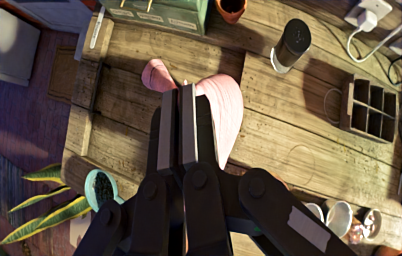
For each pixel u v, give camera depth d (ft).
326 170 1.472
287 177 1.504
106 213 0.209
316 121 1.488
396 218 1.379
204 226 0.186
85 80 1.687
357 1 1.108
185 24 1.481
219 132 0.632
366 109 1.290
